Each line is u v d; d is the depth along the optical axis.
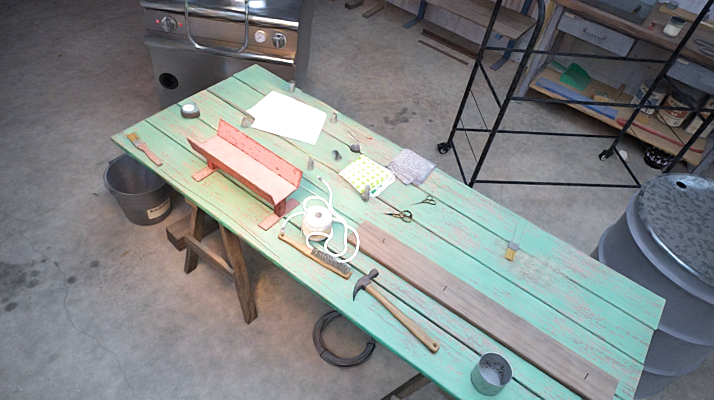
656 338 1.952
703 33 3.152
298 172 1.672
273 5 2.597
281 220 1.737
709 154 3.240
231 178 1.843
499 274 1.710
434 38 4.411
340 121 2.170
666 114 3.569
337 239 1.713
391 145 2.104
